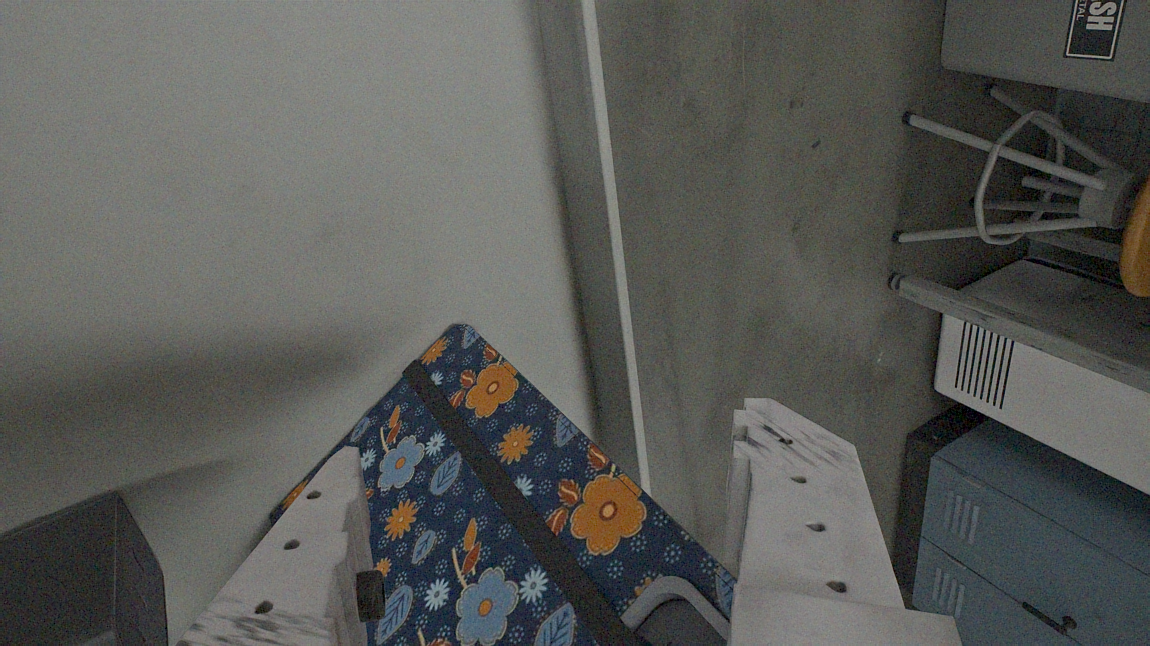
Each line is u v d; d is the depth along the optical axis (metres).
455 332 0.219
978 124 1.714
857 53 1.430
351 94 0.185
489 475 0.171
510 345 0.238
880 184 1.611
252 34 0.169
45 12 0.149
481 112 0.204
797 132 1.425
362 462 0.205
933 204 1.739
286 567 0.079
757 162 1.400
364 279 0.204
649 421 1.512
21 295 0.164
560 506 0.154
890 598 0.071
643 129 1.239
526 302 0.235
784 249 1.530
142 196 0.169
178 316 0.183
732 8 1.241
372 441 0.208
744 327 1.555
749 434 0.103
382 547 0.178
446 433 0.190
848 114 1.479
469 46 0.195
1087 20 1.276
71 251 0.166
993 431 2.032
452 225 0.212
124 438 0.187
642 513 0.141
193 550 0.208
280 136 0.180
